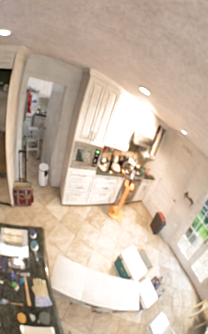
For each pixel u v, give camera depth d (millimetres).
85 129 2019
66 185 2375
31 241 959
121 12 240
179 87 546
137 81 1056
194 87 405
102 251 2226
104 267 1964
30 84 3437
